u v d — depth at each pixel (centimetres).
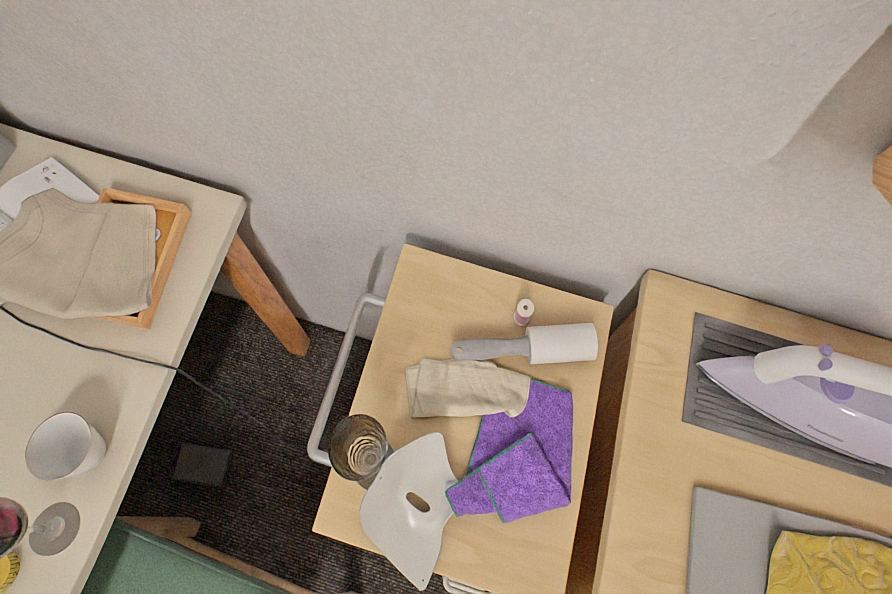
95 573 106.0
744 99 54.2
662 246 80.4
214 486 157.2
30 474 86.0
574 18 51.9
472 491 79.5
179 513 154.7
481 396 85.7
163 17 68.5
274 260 133.9
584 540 92.9
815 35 46.5
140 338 93.2
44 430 81.3
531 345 84.0
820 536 72.5
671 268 84.9
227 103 81.0
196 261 97.8
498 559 79.2
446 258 93.5
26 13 76.7
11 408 89.0
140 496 155.7
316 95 73.3
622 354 97.5
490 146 71.8
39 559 82.4
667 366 81.2
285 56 68.4
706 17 47.9
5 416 88.6
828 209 63.9
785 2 44.8
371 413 85.0
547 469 80.1
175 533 134.1
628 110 59.8
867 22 44.6
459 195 84.2
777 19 46.2
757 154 59.8
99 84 86.7
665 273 86.7
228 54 71.2
